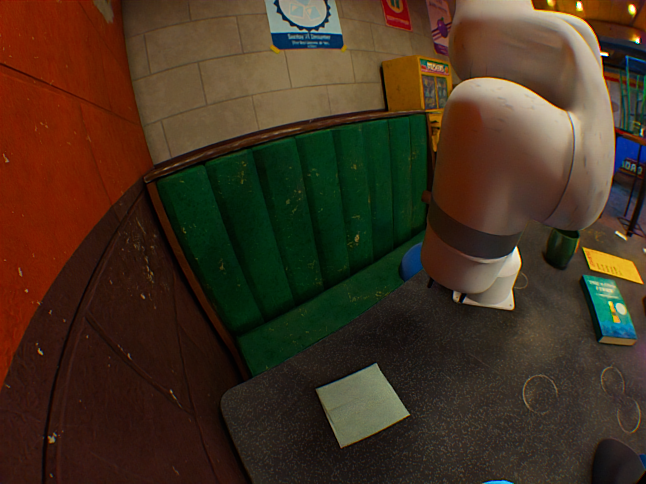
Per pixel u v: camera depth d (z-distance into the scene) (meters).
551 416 0.145
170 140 0.815
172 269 0.539
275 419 0.264
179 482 0.098
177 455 0.126
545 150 0.075
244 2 0.712
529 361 0.233
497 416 0.189
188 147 0.867
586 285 0.269
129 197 0.370
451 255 0.158
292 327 0.778
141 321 0.230
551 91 0.088
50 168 0.121
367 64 1.149
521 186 0.092
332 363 0.338
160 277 0.401
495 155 0.094
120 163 0.359
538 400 0.176
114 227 0.256
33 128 0.092
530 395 0.189
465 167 0.110
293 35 0.890
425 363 0.301
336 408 0.266
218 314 0.736
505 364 0.249
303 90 1.033
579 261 0.345
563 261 0.369
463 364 0.278
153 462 0.093
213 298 0.699
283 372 0.335
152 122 0.748
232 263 0.694
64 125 0.149
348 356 0.344
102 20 0.261
